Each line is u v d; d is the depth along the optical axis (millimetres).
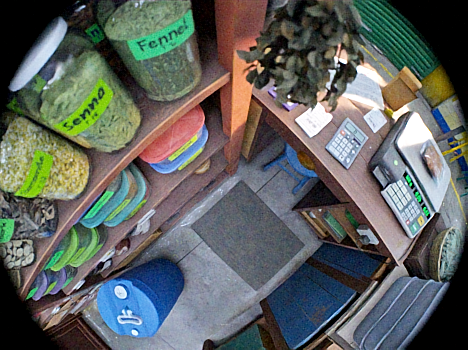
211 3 305
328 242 1329
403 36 1379
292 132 677
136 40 198
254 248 1501
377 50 1843
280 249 1500
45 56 118
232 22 252
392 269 664
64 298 654
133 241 1096
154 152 537
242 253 1495
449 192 1581
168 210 1125
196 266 1482
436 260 513
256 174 1586
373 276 735
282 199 1560
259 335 1103
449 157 1651
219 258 1493
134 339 1359
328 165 657
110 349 1312
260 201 1553
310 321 817
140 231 1003
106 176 357
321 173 768
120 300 851
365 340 514
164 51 236
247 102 578
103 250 712
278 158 1302
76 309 1288
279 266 1481
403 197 581
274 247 1502
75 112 197
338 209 954
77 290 769
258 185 1574
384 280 657
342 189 659
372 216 633
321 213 1189
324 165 658
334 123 680
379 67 1793
